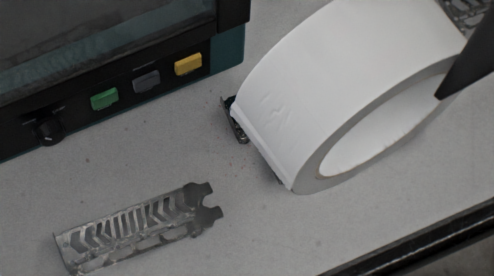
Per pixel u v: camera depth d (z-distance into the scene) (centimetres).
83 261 98.1
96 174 101.1
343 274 96.9
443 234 97.9
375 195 99.4
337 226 98.5
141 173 101.0
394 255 97.4
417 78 60.0
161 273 97.4
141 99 100.7
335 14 60.3
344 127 59.8
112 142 102.2
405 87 60.1
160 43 92.2
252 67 104.6
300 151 60.9
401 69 59.1
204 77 102.3
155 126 102.7
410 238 97.8
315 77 59.9
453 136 101.3
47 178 101.1
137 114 103.2
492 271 177.7
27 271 97.9
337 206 99.2
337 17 60.2
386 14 60.3
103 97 96.9
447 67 61.4
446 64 60.9
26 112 92.4
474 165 100.2
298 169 61.4
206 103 103.4
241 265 97.4
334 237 98.1
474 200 98.9
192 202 98.9
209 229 98.8
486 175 99.8
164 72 98.5
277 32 105.9
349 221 98.6
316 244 97.9
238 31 98.3
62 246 97.8
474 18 105.7
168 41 92.4
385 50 59.5
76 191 100.6
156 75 97.5
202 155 101.4
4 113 91.2
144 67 96.5
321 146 60.2
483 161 100.3
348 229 98.3
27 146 99.3
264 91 61.6
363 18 60.1
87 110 98.5
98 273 97.6
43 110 95.6
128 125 102.8
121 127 102.8
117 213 98.8
